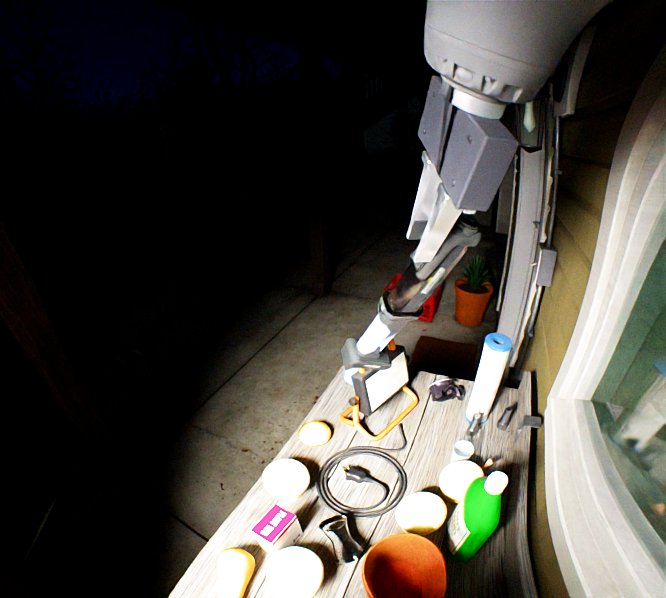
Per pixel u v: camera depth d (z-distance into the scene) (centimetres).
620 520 32.5
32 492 78.5
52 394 97.3
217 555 45.8
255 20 161.6
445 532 49.3
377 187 896.0
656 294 38.9
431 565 38.6
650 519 32.7
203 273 392.2
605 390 48.7
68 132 3284.6
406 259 405.0
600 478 36.8
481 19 14.1
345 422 77.4
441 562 36.7
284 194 844.6
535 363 95.2
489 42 14.9
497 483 37.5
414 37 258.4
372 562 40.2
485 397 70.5
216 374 224.7
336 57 272.7
